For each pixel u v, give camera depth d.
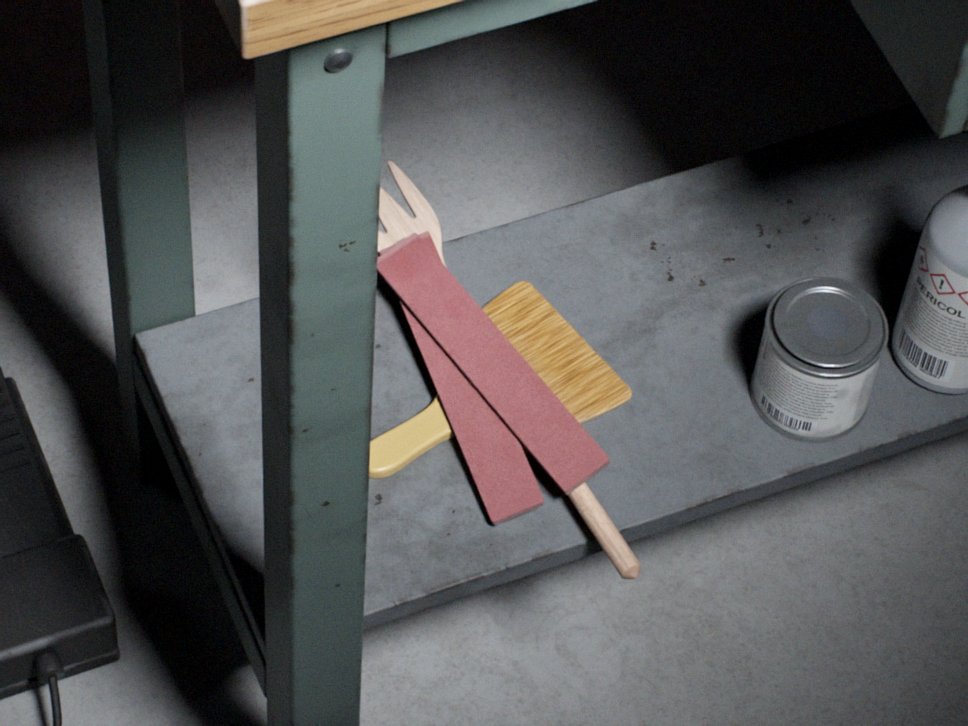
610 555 1.708
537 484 1.734
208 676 1.893
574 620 1.933
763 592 1.954
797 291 1.756
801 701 1.907
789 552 1.974
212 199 2.125
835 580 1.963
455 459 1.764
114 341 1.883
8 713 1.869
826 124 2.200
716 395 1.803
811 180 1.909
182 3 2.235
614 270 1.856
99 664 1.882
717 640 1.930
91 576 1.863
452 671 1.905
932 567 1.973
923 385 1.810
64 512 1.940
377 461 1.748
